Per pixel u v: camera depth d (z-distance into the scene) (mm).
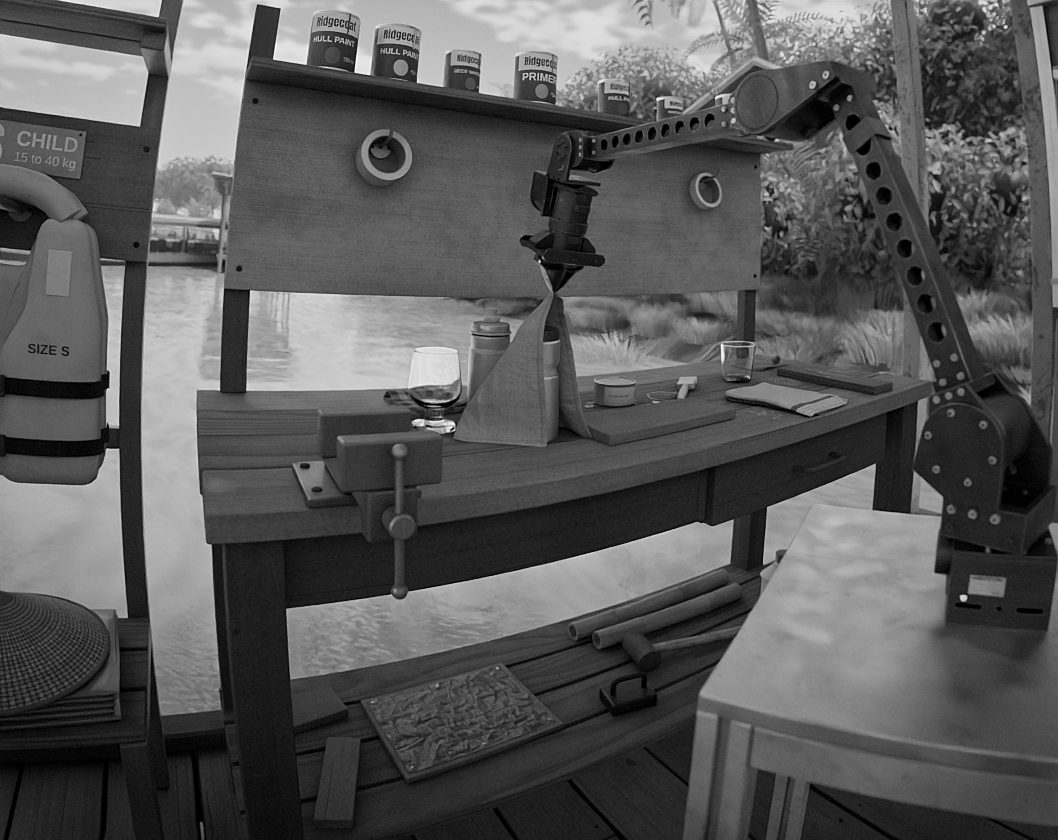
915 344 2347
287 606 635
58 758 759
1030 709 275
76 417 781
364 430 688
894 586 464
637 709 993
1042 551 380
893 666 350
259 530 602
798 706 321
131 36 925
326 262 1192
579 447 949
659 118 1633
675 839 818
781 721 313
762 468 1062
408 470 606
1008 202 7488
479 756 840
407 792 742
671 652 1199
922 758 265
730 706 331
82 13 816
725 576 1504
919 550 526
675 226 1673
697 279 1688
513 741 884
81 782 732
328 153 1228
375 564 704
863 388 1276
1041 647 336
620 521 905
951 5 16802
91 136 968
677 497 969
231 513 591
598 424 1017
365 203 1253
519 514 821
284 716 577
